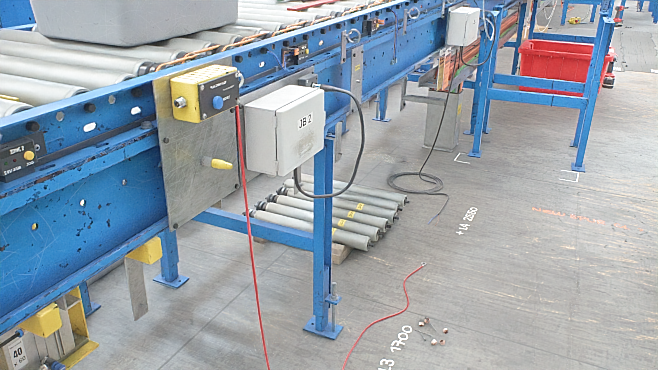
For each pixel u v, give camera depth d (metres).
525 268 1.915
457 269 1.904
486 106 3.118
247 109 0.975
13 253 0.673
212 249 2.005
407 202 2.226
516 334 1.602
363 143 1.144
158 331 1.597
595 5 6.963
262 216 2.069
